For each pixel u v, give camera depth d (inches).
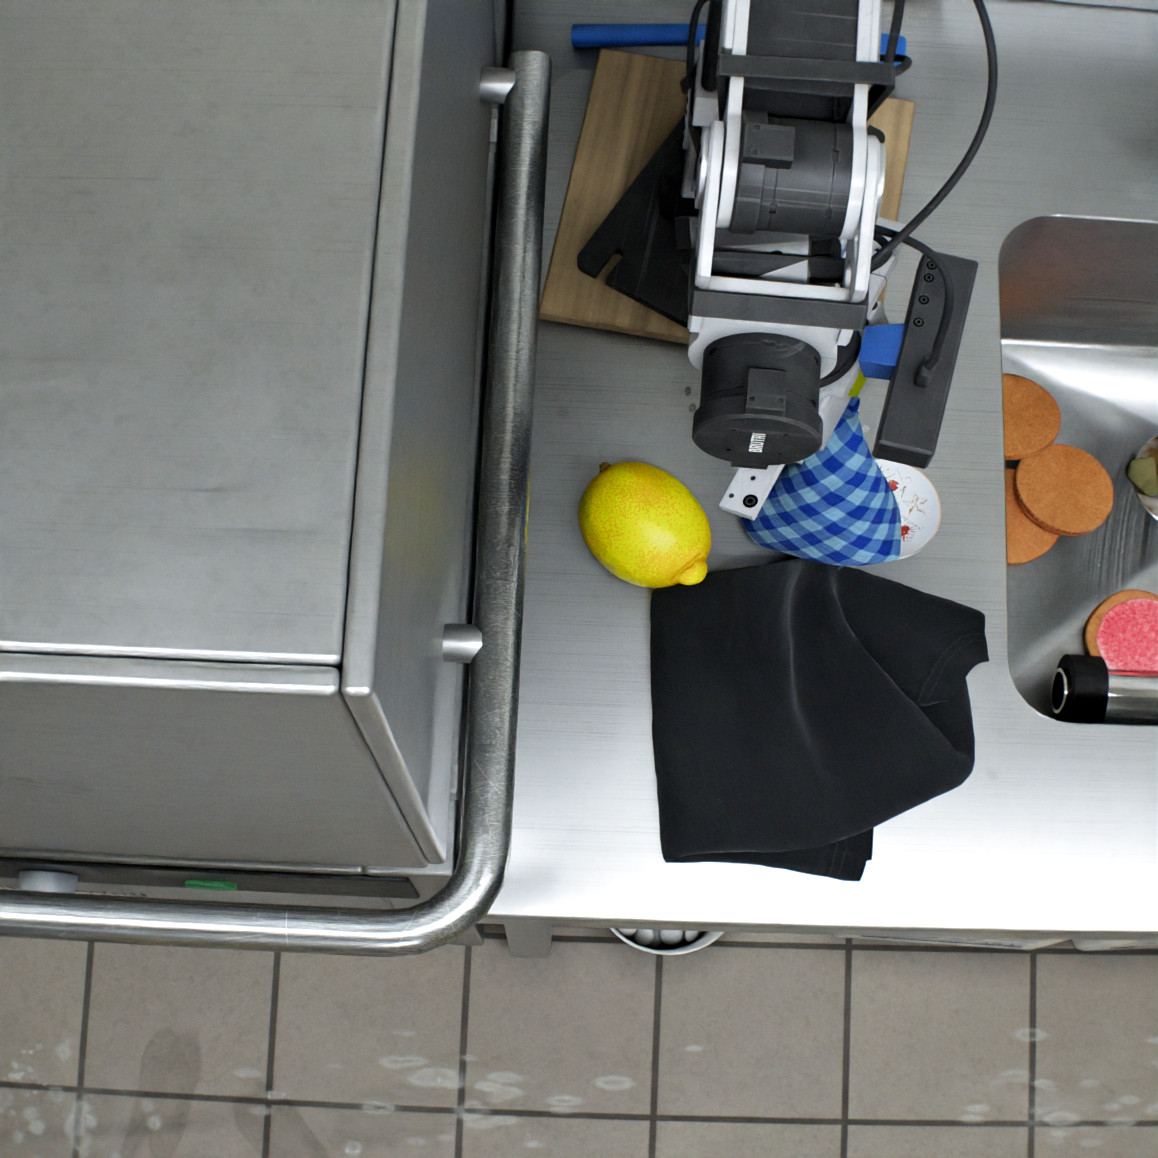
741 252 37.76
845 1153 81.69
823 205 35.53
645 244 53.91
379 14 30.79
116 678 27.81
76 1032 82.35
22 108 30.23
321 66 30.51
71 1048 82.16
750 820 50.28
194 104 30.29
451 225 40.09
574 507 52.92
